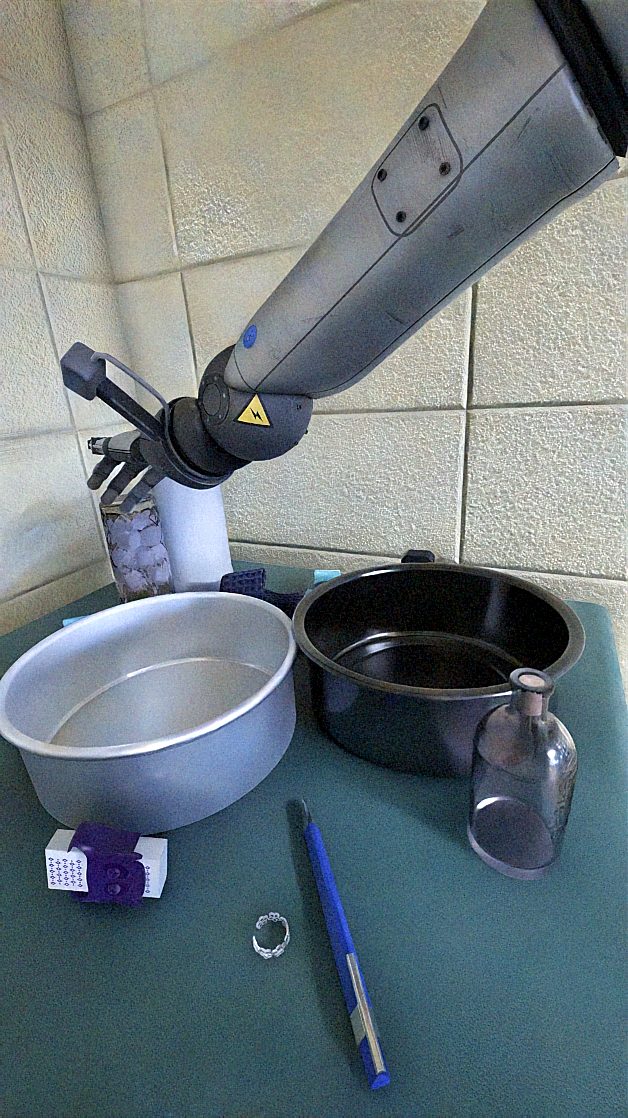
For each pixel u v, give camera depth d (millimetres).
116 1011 212
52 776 285
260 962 227
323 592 435
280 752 344
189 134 600
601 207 457
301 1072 189
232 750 300
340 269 200
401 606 491
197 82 574
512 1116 175
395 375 596
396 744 315
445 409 584
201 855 281
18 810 320
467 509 616
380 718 314
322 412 656
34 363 630
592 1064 186
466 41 156
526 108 146
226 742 295
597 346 496
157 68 589
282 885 261
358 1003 199
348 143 529
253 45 535
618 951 221
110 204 683
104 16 594
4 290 587
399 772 330
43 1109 184
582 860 263
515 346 528
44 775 289
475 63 150
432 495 630
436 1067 188
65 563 702
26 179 597
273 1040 199
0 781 346
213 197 615
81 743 376
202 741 284
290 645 355
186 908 252
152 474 434
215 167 601
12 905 260
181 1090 187
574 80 139
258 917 246
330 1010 208
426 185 170
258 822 299
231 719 284
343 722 339
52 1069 195
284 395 265
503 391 550
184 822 297
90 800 284
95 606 624
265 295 632
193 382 730
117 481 444
